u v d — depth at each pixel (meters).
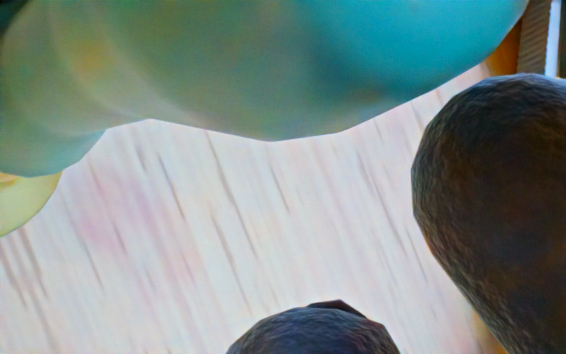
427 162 0.085
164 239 0.157
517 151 0.081
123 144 0.156
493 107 0.083
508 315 0.084
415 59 0.068
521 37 0.187
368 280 0.171
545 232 0.081
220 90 0.074
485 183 0.082
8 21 0.111
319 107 0.073
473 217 0.082
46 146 0.114
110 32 0.076
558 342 0.082
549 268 0.081
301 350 0.085
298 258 0.166
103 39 0.079
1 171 0.119
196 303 0.158
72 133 0.110
